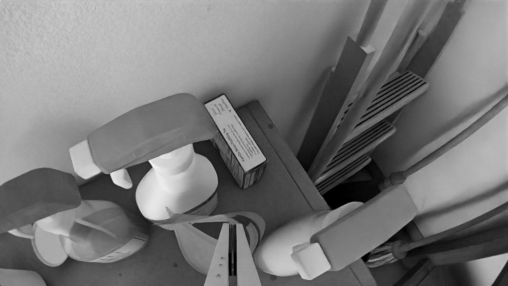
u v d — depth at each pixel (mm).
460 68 725
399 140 1113
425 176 1052
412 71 759
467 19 623
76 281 336
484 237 752
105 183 406
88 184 400
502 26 523
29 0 138
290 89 549
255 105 490
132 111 169
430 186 1045
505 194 699
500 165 696
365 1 406
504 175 688
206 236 215
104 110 299
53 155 300
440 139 913
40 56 185
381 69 300
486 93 669
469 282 955
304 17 363
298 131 858
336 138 445
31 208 140
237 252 164
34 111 226
